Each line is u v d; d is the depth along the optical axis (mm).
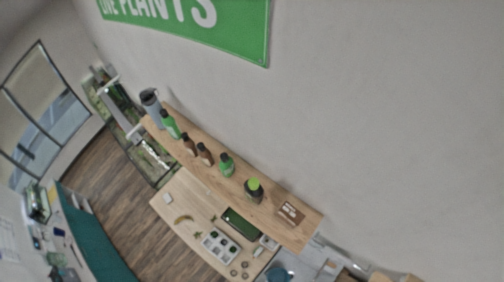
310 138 419
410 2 106
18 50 645
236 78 432
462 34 78
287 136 476
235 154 843
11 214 603
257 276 1279
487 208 134
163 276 1802
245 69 387
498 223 104
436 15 92
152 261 1889
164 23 417
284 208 606
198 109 750
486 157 119
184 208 1429
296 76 314
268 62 331
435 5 84
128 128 1162
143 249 1958
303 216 591
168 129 799
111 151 2701
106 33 898
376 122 265
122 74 1464
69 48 1515
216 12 294
